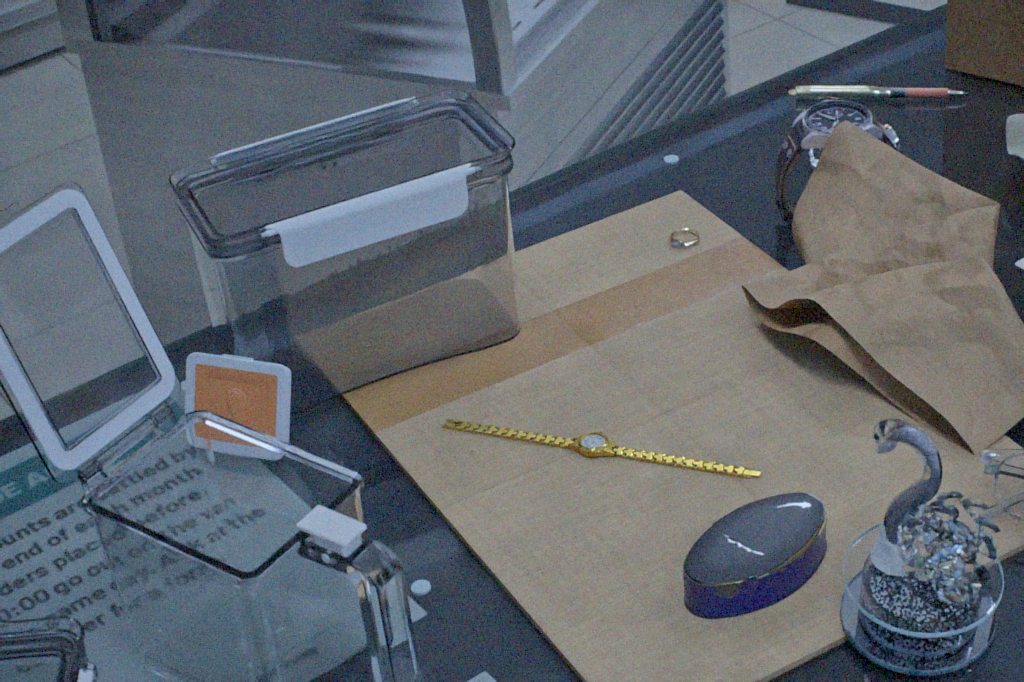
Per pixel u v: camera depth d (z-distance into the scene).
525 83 2.523
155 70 2.715
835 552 0.992
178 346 1.212
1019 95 1.416
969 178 1.321
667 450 1.072
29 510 1.090
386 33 2.693
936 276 1.094
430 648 0.975
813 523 0.971
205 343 1.220
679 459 1.061
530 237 1.297
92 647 0.992
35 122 3.770
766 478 1.046
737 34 3.849
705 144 1.385
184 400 1.169
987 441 1.052
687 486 1.045
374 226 1.070
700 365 1.137
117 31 2.753
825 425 1.080
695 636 0.948
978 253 1.165
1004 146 1.354
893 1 3.930
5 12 3.891
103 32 2.723
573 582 0.988
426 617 0.995
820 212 1.206
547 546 1.013
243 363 1.083
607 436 1.087
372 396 1.135
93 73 2.770
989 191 1.305
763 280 1.173
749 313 1.178
